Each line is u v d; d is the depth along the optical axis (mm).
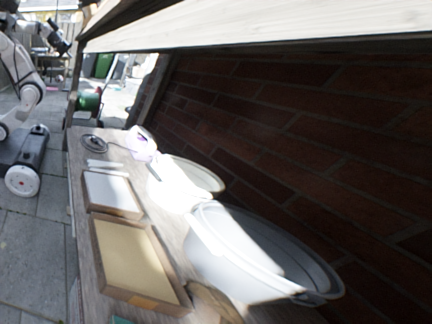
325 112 347
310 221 351
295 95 393
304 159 368
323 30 62
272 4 78
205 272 362
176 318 309
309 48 362
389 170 276
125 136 985
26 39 4868
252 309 322
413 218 254
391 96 280
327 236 328
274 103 428
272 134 426
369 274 283
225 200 520
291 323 305
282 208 394
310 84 371
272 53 424
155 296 314
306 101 374
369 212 289
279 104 419
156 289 323
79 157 790
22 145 968
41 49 4996
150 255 378
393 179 272
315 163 353
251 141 469
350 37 57
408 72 269
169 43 149
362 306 286
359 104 309
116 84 3974
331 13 61
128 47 238
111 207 473
